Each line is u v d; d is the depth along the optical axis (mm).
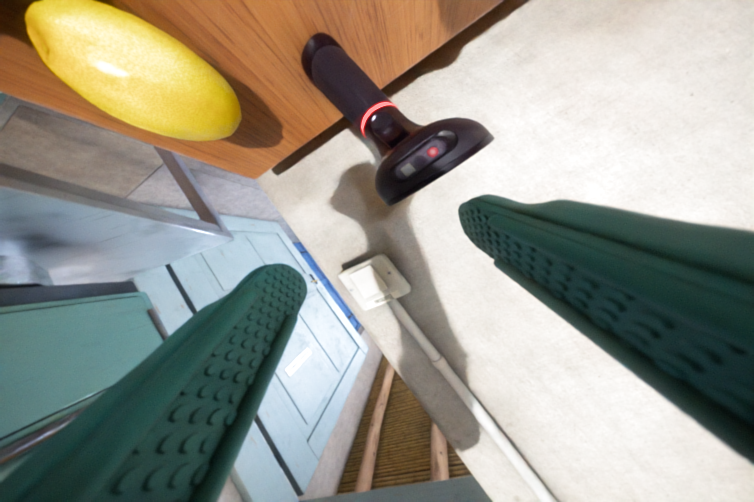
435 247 233
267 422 801
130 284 262
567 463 202
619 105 187
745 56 165
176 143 144
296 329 1253
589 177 193
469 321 224
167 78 79
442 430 237
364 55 146
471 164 221
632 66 184
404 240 243
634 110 184
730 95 167
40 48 68
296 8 106
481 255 220
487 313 219
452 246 228
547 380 205
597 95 191
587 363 196
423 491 565
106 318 211
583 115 194
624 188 186
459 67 224
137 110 82
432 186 233
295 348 1152
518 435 213
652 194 181
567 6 196
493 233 53
